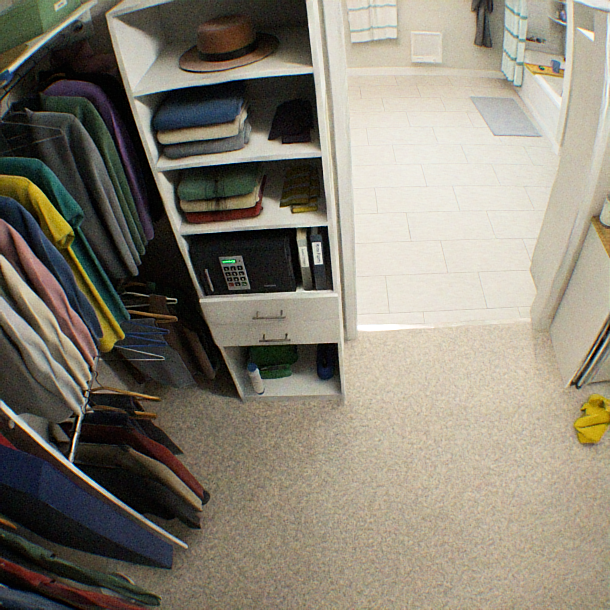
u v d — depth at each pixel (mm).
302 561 2055
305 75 1607
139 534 1271
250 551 2105
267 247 1732
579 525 1933
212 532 2178
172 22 1424
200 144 1436
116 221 1411
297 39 1363
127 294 2074
